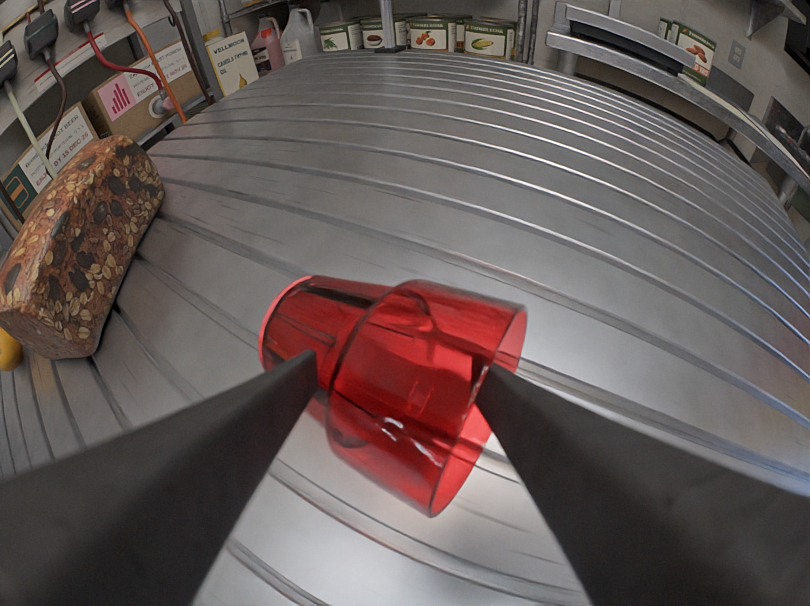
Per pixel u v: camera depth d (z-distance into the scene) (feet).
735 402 0.404
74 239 0.506
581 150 0.933
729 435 0.370
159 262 0.765
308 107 1.284
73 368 0.576
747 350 0.460
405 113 1.125
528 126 1.033
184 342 0.603
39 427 0.457
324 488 0.437
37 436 0.438
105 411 0.507
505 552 0.359
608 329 0.549
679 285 0.590
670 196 0.792
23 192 0.847
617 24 1.190
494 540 0.373
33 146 0.784
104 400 0.523
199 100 2.010
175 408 0.516
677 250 0.665
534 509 0.392
